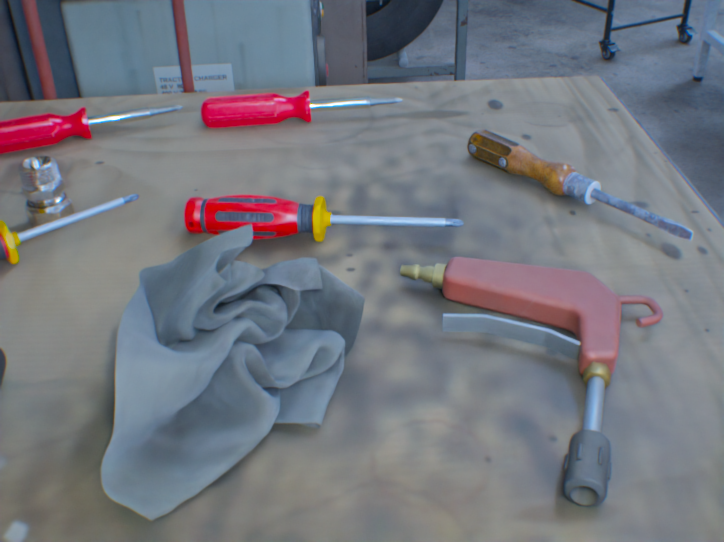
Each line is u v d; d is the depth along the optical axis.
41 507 0.395
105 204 0.620
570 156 0.711
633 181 0.668
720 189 2.455
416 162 0.708
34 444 0.432
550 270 0.522
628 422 0.434
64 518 0.389
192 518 0.388
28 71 1.241
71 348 0.502
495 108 0.807
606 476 0.383
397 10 3.055
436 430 0.434
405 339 0.500
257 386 0.419
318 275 0.471
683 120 2.901
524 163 0.660
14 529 0.384
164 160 0.727
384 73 3.132
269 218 0.587
